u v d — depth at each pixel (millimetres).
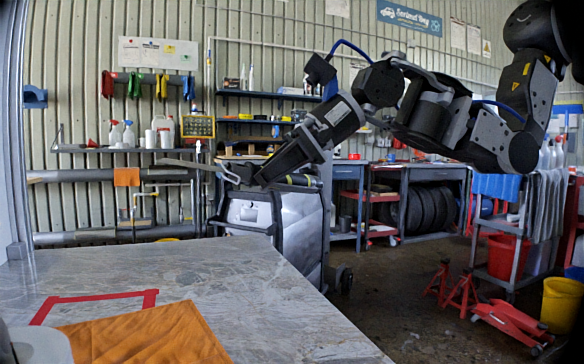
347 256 2683
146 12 2391
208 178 2765
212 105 2693
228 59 2696
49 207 2333
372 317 1680
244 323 452
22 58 648
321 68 339
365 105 359
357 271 2347
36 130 2216
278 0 2767
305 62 2955
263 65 2811
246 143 2671
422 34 3420
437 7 3459
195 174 2561
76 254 714
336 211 3315
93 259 688
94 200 2448
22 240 679
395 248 2910
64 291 518
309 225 1456
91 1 2223
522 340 1297
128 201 2559
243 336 418
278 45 2779
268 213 1176
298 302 519
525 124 351
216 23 2616
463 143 356
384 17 3196
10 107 640
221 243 842
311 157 294
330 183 1837
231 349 388
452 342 1407
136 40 2390
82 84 2302
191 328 432
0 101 615
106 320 437
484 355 1280
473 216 3617
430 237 3164
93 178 2287
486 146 344
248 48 2736
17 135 649
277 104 2905
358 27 3106
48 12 2113
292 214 1272
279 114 2925
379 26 3195
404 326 1575
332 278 1814
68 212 2382
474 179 1822
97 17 2265
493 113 344
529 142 348
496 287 1986
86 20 2241
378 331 1539
